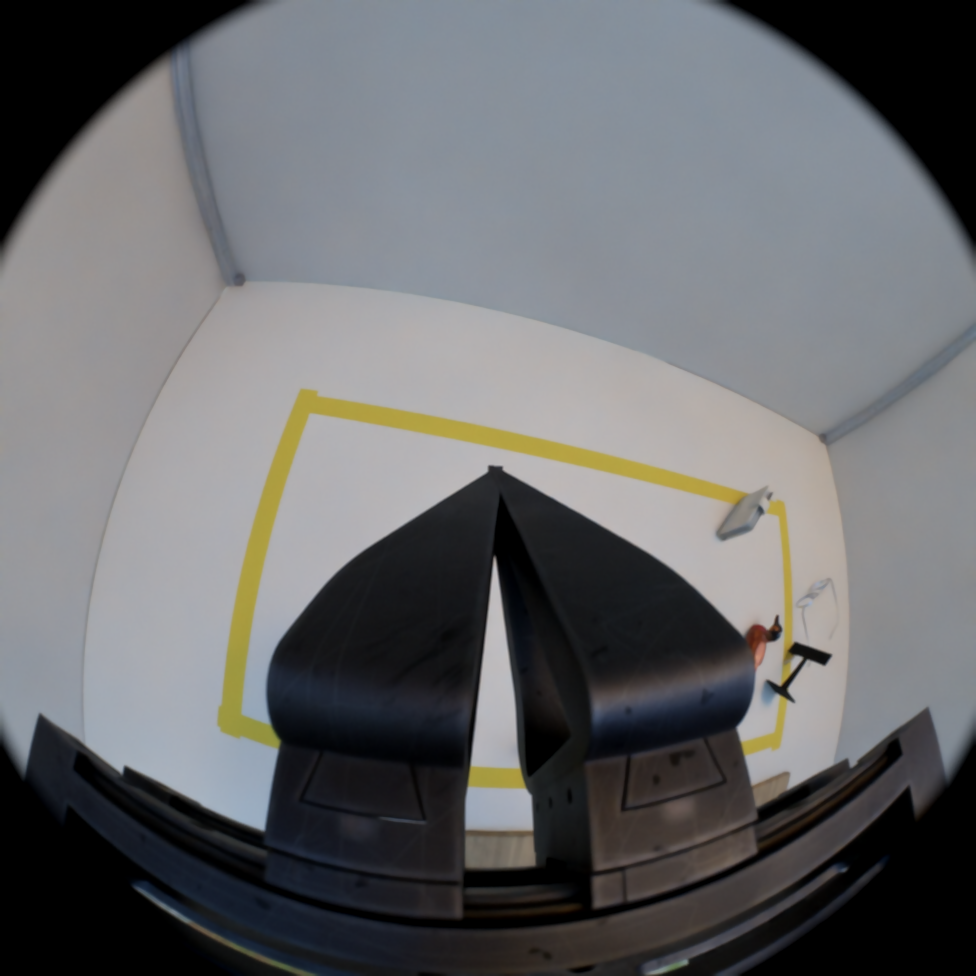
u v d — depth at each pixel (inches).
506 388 21.76
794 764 16.13
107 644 11.86
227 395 18.37
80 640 10.92
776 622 17.66
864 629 19.34
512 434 20.71
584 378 23.24
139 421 16.11
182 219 13.08
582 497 20.18
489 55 7.90
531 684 2.48
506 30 6.45
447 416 20.38
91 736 9.09
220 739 12.21
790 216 11.48
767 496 20.01
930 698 9.31
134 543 14.31
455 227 18.07
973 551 8.95
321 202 16.15
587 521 2.46
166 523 15.21
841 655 20.05
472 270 21.07
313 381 19.68
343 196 15.90
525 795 14.15
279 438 18.15
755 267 15.68
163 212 11.16
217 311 20.32
